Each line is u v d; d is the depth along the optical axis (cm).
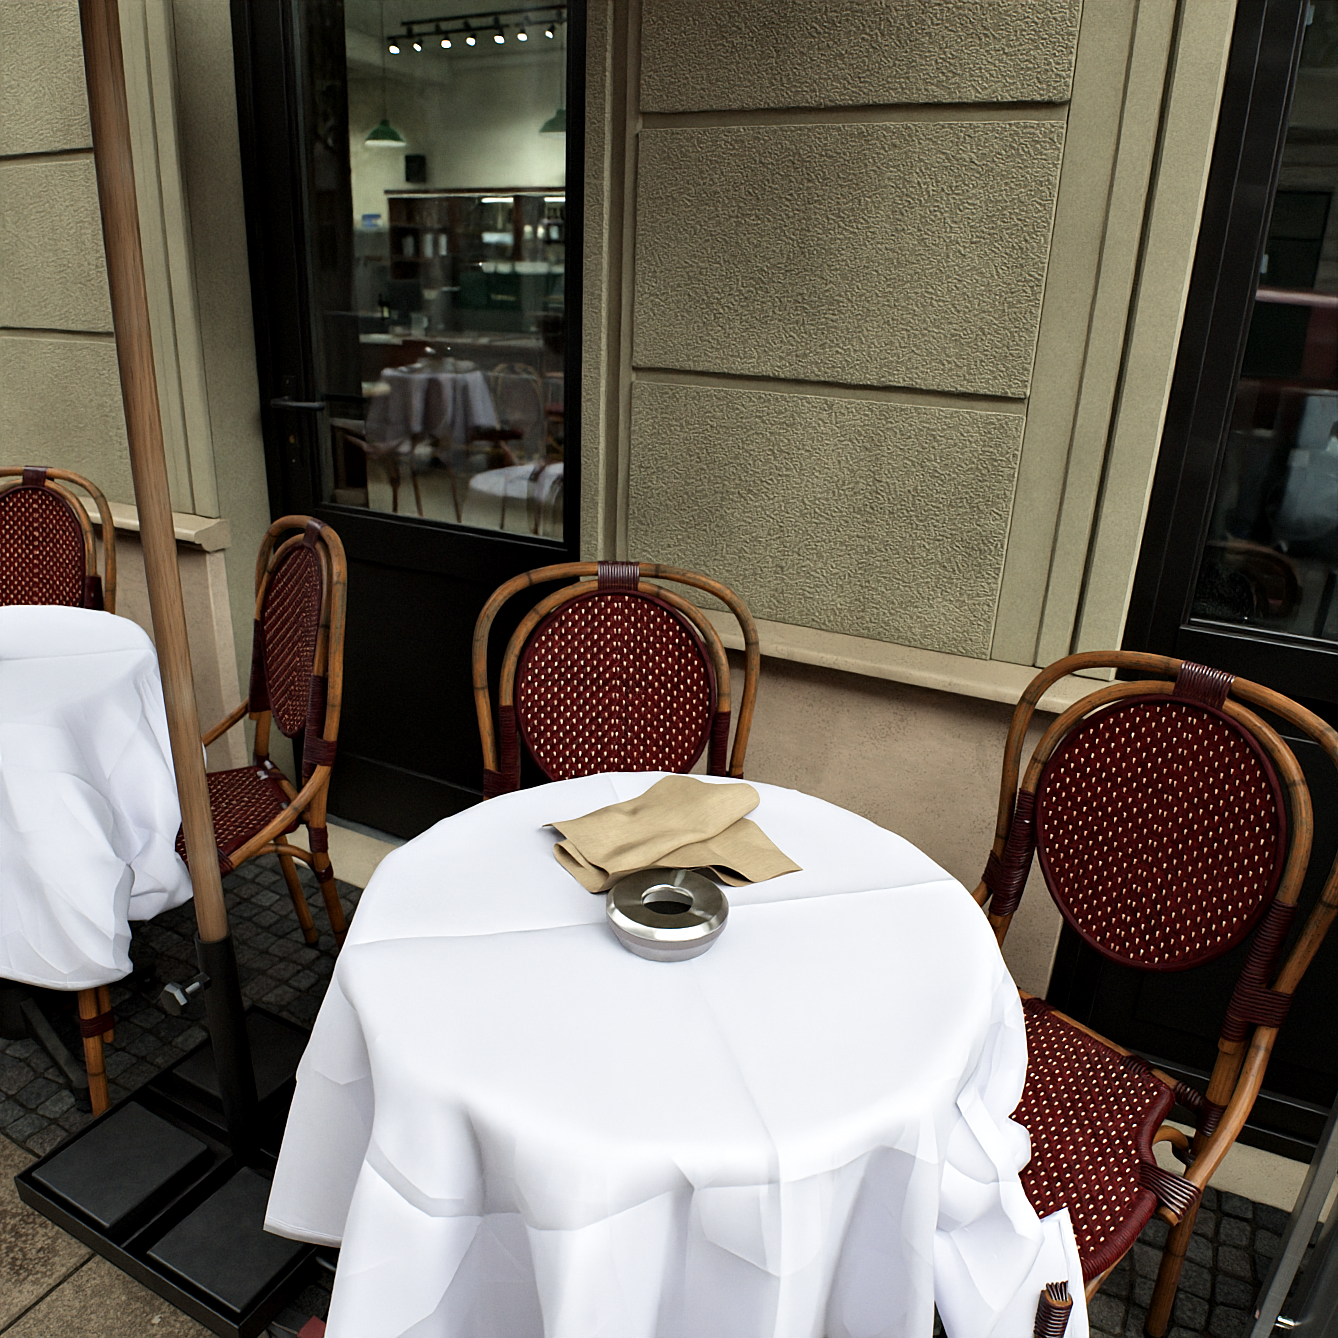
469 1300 88.7
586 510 180.8
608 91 156.3
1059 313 137.7
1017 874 134.0
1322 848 152.2
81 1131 144.4
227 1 201.5
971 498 149.7
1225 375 138.6
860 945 97.3
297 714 173.1
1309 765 149.7
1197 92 122.1
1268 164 128.9
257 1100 143.0
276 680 182.1
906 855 112.8
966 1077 90.2
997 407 145.1
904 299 145.5
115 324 104.4
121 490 237.3
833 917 101.5
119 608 246.6
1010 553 150.4
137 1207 133.3
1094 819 127.0
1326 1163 108.9
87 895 135.9
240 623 238.4
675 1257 79.1
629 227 161.6
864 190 143.4
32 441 247.8
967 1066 87.0
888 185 141.8
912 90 136.6
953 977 92.5
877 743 165.5
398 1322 82.2
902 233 142.9
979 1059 91.0
